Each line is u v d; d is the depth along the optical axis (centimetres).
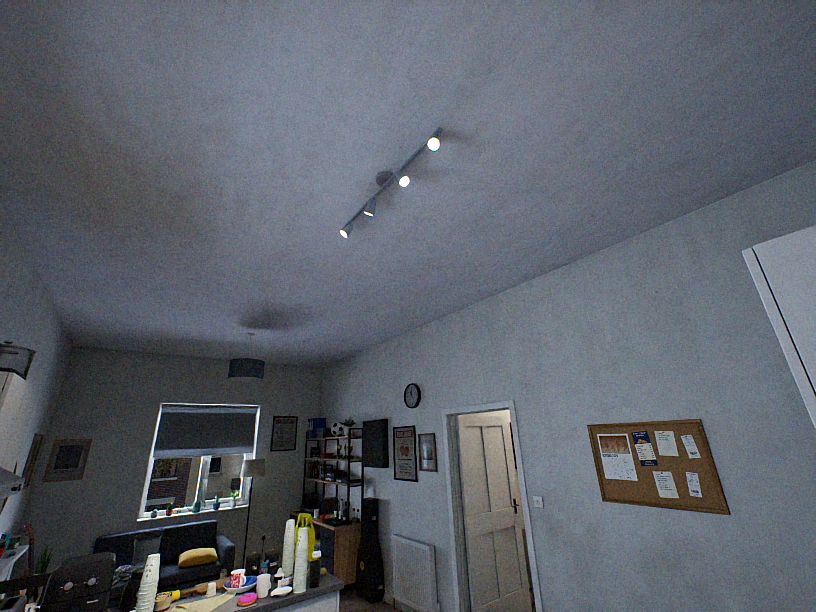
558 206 224.3
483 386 352.6
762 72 144.2
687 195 218.8
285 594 211.8
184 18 118.1
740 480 194.7
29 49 125.3
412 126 162.5
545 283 316.4
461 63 135.9
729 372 206.3
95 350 488.2
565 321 294.5
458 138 170.1
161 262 271.9
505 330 343.0
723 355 209.8
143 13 116.3
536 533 282.2
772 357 193.3
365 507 449.9
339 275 305.2
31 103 144.6
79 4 113.3
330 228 237.5
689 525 208.5
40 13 115.2
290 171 186.3
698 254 228.6
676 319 232.0
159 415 519.1
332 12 118.1
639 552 225.7
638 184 207.2
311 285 322.4
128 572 392.5
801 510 175.6
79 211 210.6
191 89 141.6
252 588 225.6
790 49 135.8
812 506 173.1
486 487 385.9
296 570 219.8
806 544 172.5
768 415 190.6
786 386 187.1
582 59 136.3
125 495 462.5
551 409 290.6
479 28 124.5
